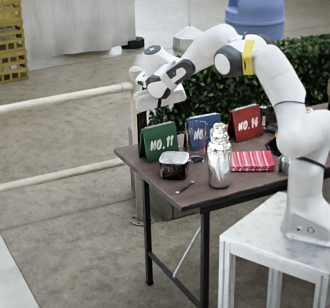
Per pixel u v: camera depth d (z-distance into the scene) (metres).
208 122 2.617
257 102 3.589
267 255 1.928
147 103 2.504
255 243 1.976
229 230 2.061
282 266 1.904
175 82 2.218
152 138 2.527
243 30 4.707
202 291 2.411
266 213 2.150
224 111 3.531
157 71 2.306
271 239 1.991
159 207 3.534
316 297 1.850
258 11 4.615
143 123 2.613
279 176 2.353
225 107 3.536
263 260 1.947
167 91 2.269
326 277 1.804
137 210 3.492
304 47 3.633
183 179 2.376
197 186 2.316
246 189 2.275
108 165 3.306
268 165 2.399
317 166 1.920
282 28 4.771
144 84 2.461
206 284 2.398
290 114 1.860
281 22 4.718
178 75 2.189
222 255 2.054
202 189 2.291
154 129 2.527
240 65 1.938
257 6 4.605
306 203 1.946
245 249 1.983
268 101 3.632
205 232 2.306
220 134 2.214
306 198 1.942
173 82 2.222
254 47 1.975
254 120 2.709
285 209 2.022
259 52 1.911
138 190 3.435
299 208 1.959
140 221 3.508
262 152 2.522
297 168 1.934
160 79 2.249
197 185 2.323
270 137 2.712
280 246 1.949
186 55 2.148
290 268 1.885
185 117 3.451
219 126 2.217
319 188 1.943
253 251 1.961
